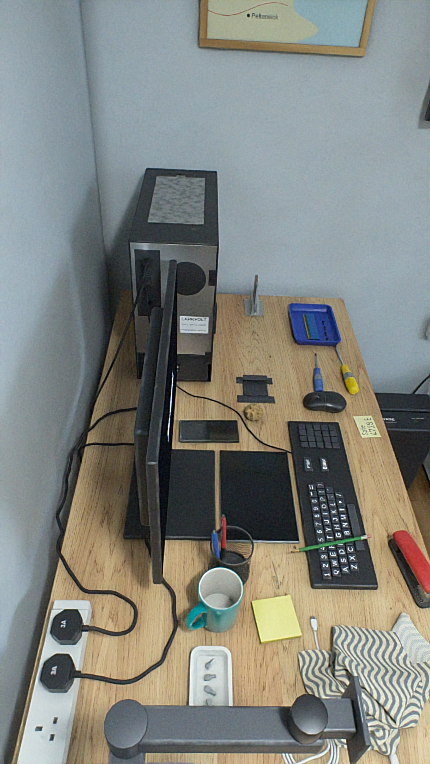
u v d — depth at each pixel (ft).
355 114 4.830
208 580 3.184
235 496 3.871
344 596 3.381
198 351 4.538
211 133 4.927
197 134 4.932
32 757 2.567
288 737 1.752
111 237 5.608
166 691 2.924
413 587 3.418
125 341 5.200
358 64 4.565
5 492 2.909
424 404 6.527
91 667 2.995
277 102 4.758
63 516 4.244
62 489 4.183
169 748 1.748
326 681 2.881
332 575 3.409
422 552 3.644
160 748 1.747
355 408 4.665
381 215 5.473
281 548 3.611
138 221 4.085
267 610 3.255
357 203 5.385
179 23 4.358
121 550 3.539
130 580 3.387
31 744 2.606
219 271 5.889
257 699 2.918
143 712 1.778
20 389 3.102
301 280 5.974
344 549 3.549
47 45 3.410
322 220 5.503
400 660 3.066
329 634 3.199
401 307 6.227
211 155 5.059
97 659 3.028
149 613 3.237
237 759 2.708
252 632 3.185
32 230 3.228
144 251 3.909
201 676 2.977
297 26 4.334
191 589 3.364
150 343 3.187
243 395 4.701
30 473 3.345
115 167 5.125
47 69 3.427
